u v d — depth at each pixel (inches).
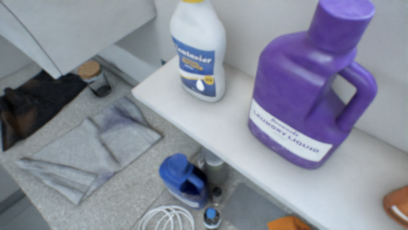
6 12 15.93
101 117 43.19
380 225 14.41
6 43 48.86
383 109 16.11
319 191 15.78
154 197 34.35
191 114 20.05
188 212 32.67
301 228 30.91
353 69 10.66
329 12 9.06
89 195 34.88
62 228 32.24
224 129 19.00
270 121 15.18
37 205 34.27
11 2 15.82
